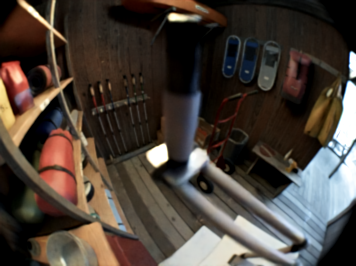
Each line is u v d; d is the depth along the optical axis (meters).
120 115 1.430
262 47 0.909
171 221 0.993
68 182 0.303
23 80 0.200
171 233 0.884
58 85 0.436
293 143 0.954
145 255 0.526
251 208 0.101
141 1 0.564
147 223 0.964
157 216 1.035
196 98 0.086
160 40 1.200
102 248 0.208
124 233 0.560
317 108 0.561
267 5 0.504
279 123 1.083
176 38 0.062
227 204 1.107
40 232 0.150
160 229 0.926
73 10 0.459
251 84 1.255
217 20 0.965
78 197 0.358
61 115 0.794
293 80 0.643
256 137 1.441
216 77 1.679
